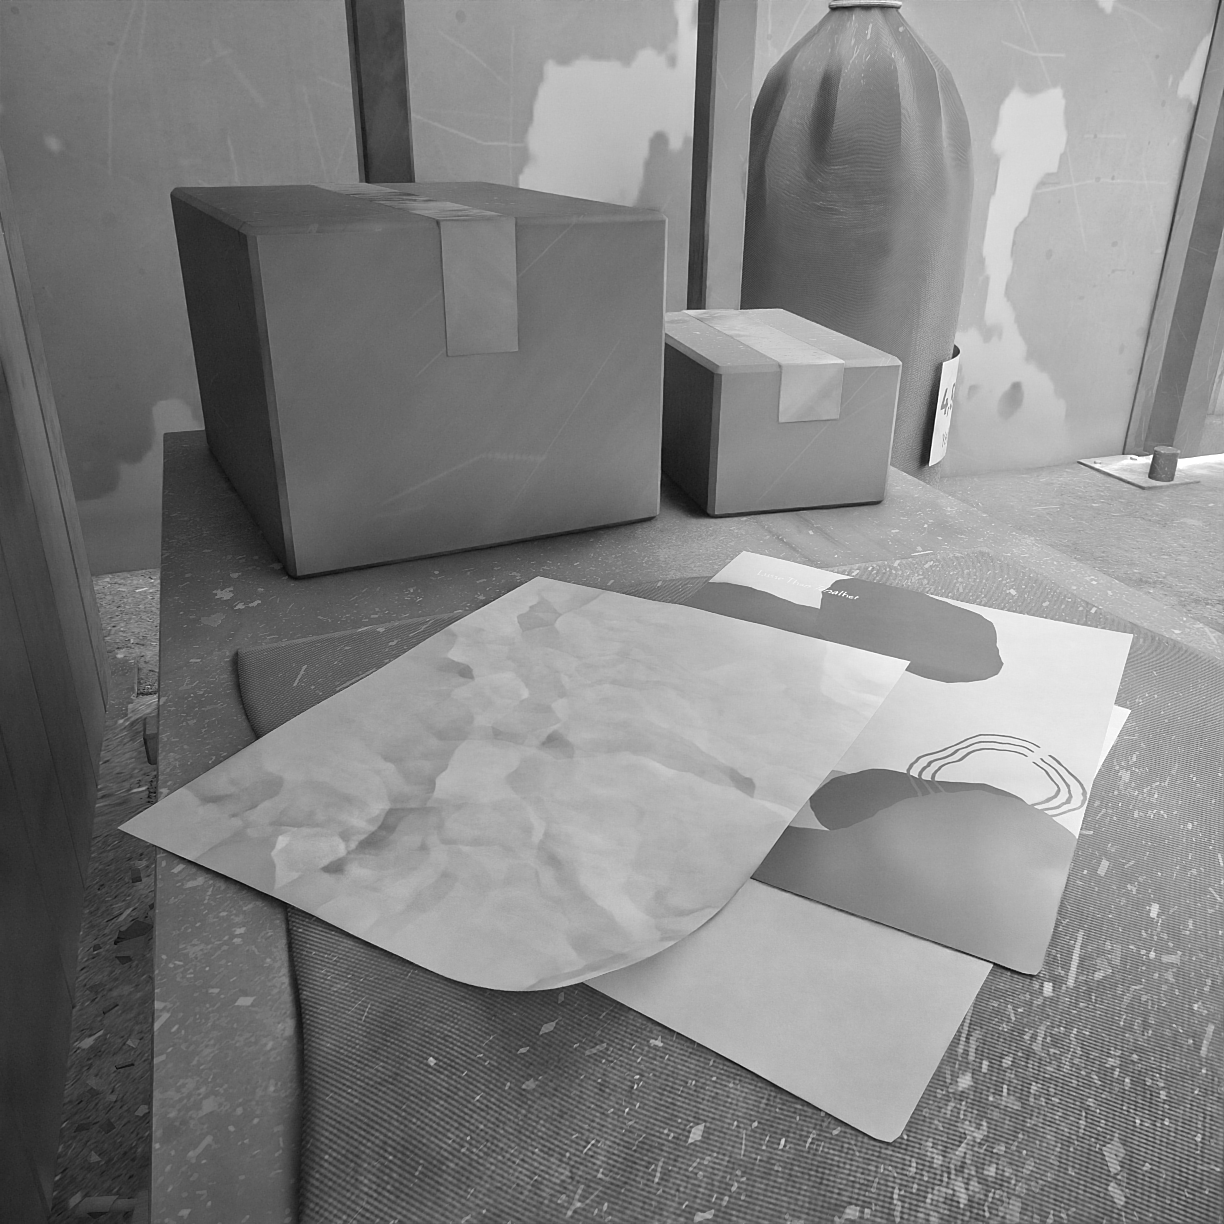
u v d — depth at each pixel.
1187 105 1.716
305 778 0.434
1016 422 1.849
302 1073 0.305
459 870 0.381
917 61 1.029
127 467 1.386
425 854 0.389
